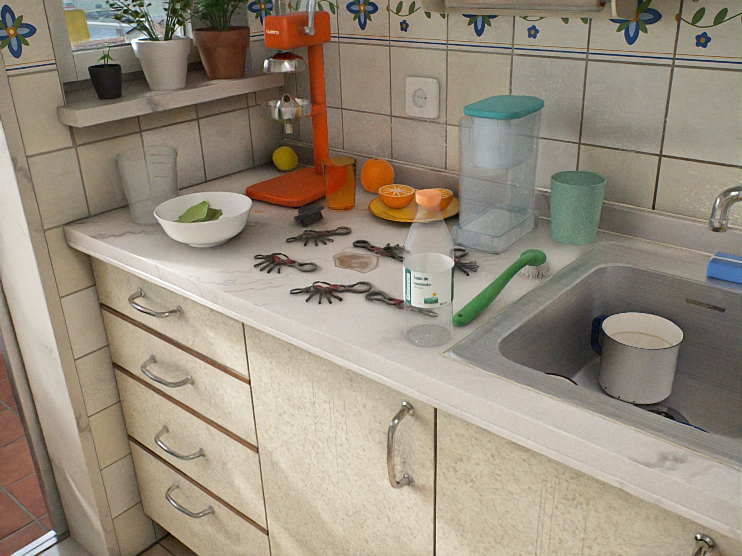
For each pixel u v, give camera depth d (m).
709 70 1.141
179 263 1.257
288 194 1.523
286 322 1.059
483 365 0.912
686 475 0.719
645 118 1.232
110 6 1.432
